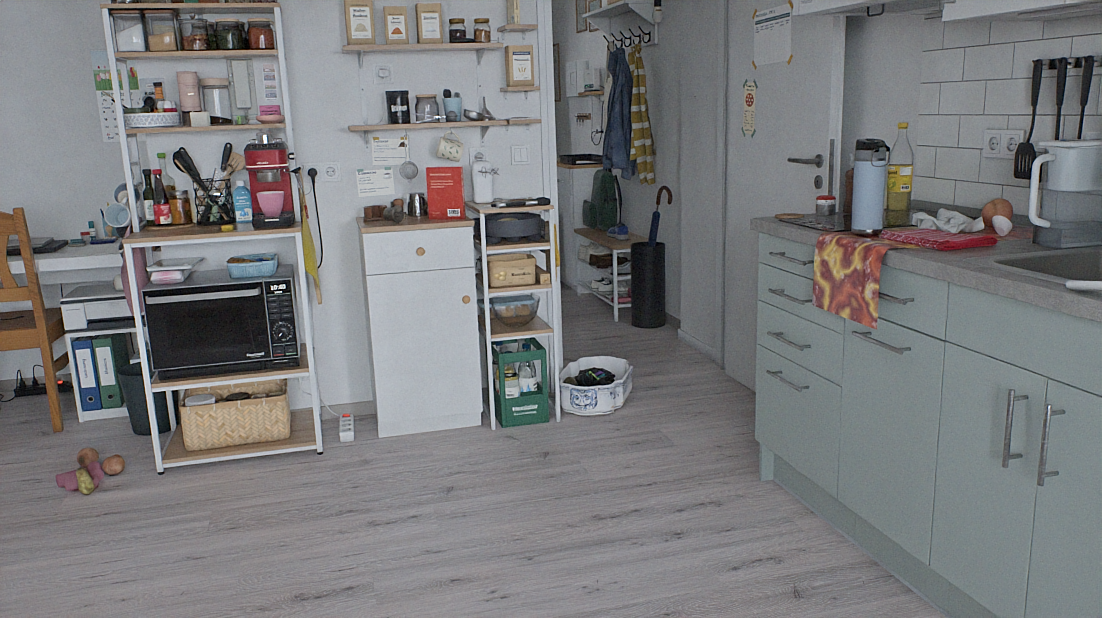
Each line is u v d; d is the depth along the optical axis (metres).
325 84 3.515
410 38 3.561
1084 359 1.656
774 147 3.561
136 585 2.495
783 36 3.414
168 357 3.184
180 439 3.457
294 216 3.397
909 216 2.696
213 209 3.360
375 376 3.432
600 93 5.871
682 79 4.529
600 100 5.962
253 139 3.374
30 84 4.098
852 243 2.288
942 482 2.082
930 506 2.133
